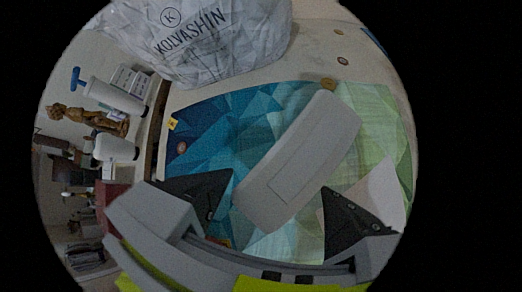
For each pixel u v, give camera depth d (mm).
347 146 57
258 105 166
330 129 62
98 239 2258
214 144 187
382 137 78
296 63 148
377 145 82
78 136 843
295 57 150
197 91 227
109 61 243
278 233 127
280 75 159
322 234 103
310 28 137
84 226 1974
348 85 107
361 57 88
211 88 212
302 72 143
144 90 343
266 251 128
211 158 184
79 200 2730
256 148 159
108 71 285
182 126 224
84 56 158
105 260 1474
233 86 192
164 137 246
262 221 76
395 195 56
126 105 238
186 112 227
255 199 79
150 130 289
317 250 101
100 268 1198
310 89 135
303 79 142
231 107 185
